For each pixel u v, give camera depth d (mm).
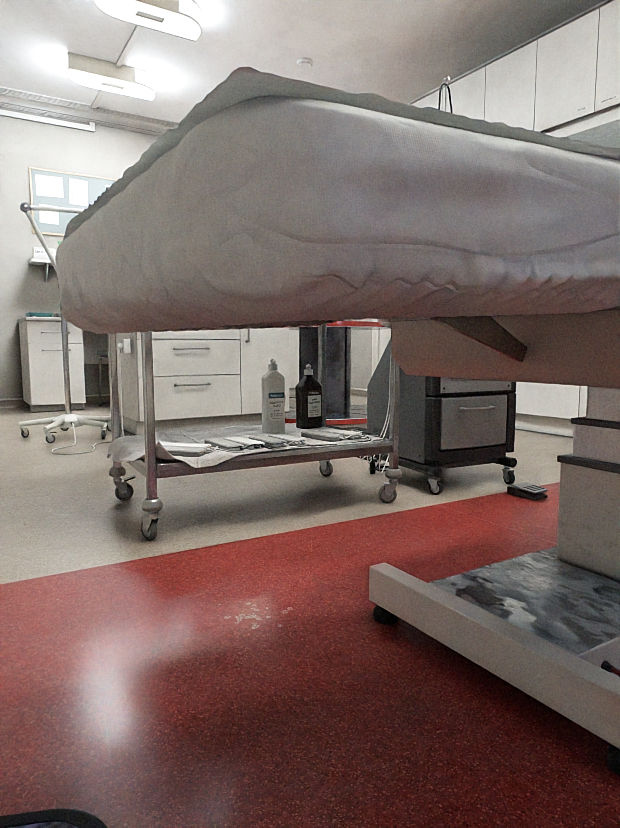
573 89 3154
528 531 1677
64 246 741
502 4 3534
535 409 3486
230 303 384
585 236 471
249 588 1289
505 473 2237
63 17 3666
